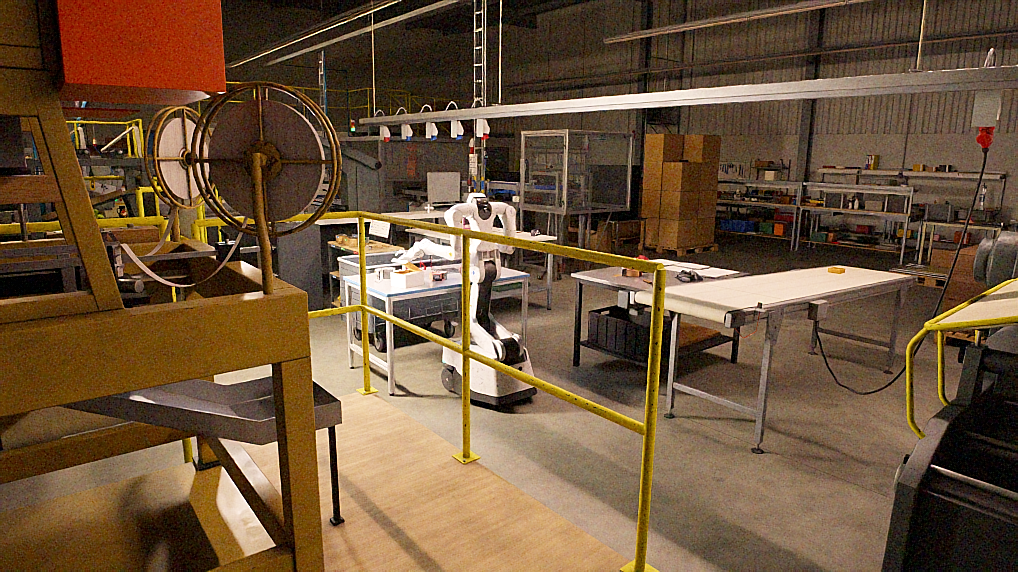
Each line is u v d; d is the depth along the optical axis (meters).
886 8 12.680
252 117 1.459
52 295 1.249
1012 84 2.671
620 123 18.653
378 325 5.310
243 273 1.715
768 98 3.576
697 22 10.194
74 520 2.091
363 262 3.175
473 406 4.255
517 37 21.891
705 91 3.818
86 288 1.601
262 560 1.558
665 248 11.155
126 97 1.414
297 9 20.282
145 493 2.278
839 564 2.603
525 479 3.295
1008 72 2.624
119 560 1.891
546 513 2.208
